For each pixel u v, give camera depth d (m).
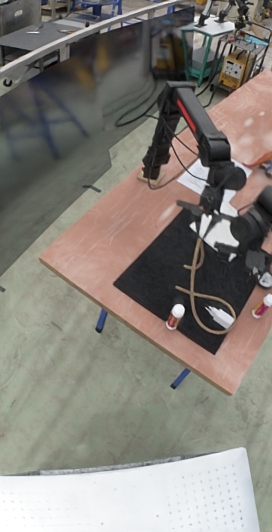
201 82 3.262
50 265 1.078
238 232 0.753
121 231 1.168
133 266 1.099
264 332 1.030
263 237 0.794
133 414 1.665
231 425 1.670
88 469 1.403
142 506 0.784
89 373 1.752
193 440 1.618
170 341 0.990
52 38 2.565
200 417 1.683
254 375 1.822
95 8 4.137
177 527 0.766
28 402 1.636
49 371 1.733
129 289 1.057
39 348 1.790
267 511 1.424
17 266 2.024
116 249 1.130
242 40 2.779
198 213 0.877
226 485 0.838
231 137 1.515
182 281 1.089
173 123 1.021
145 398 1.713
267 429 1.666
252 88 1.831
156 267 1.105
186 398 1.730
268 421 1.690
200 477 0.848
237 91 1.777
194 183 1.321
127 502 0.787
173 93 0.898
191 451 1.587
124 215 1.204
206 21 2.963
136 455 1.558
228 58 2.871
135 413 1.669
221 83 3.089
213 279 1.104
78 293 1.976
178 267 1.113
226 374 0.953
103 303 1.030
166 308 1.037
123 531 0.741
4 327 1.825
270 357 1.883
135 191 1.267
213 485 0.837
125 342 1.858
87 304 1.948
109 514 0.764
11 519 0.730
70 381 1.719
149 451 1.574
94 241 1.138
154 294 1.057
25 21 2.874
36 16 2.948
